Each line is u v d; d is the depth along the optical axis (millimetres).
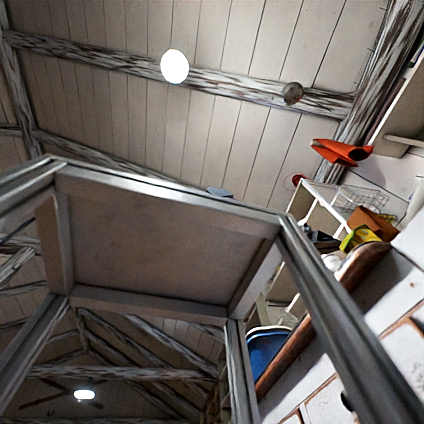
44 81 2380
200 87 1569
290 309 1233
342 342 212
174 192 361
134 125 2110
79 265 464
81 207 385
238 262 474
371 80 1123
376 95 1134
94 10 1790
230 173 1887
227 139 1768
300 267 302
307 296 275
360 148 968
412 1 935
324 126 1440
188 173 2078
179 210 351
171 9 1540
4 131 2593
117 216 398
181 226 415
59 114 2502
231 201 392
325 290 254
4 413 4618
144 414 4985
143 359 4622
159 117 1953
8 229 3323
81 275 482
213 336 2848
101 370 3362
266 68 1442
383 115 951
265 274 443
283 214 411
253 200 1902
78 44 1874
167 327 3559
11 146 2799
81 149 2432
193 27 1527
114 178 342
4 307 4028
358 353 195
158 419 4857
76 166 343
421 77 850
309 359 612
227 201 388
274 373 733
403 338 370
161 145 2074
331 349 223
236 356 456
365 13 1154
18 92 2441
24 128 2635
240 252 457
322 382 552
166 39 1640
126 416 4905
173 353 3875
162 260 463
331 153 1153
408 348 360
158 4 1563
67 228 394
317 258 311
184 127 1889
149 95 1902
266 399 824
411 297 375
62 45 1920
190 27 1535
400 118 931
